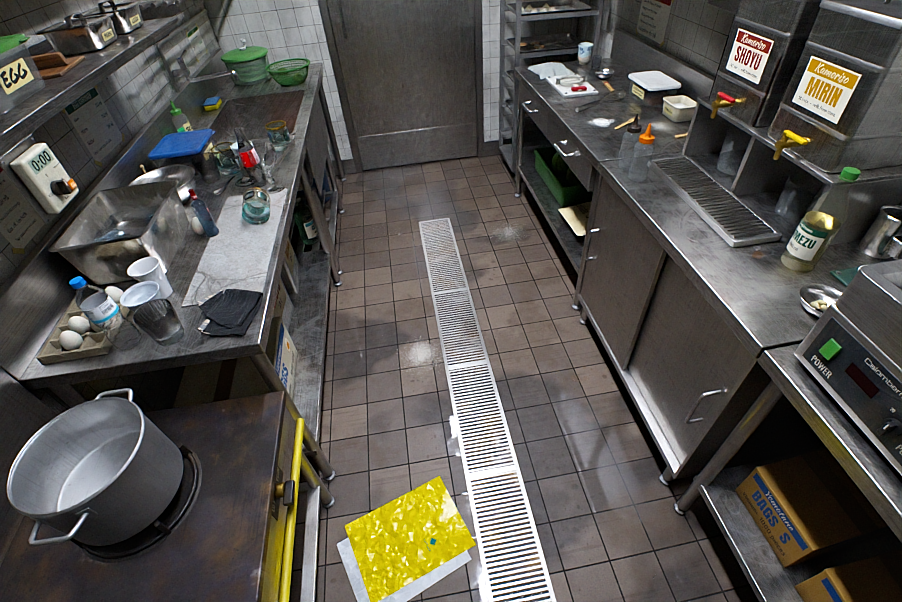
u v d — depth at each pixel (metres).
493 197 2.939
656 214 1.297
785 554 1.090
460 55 2.863
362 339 2.082
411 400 1.820
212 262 1.243
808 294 1.005
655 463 1.565
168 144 1.647
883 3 0.919
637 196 1.374
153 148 1.622
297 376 1.653
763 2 1.112
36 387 0.991
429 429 1.719
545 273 2.350
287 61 2.718
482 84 3.007
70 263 1.178
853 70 0.917
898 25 0.808
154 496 0.838
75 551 0.862
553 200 2.443
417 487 1.554
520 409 1.760
